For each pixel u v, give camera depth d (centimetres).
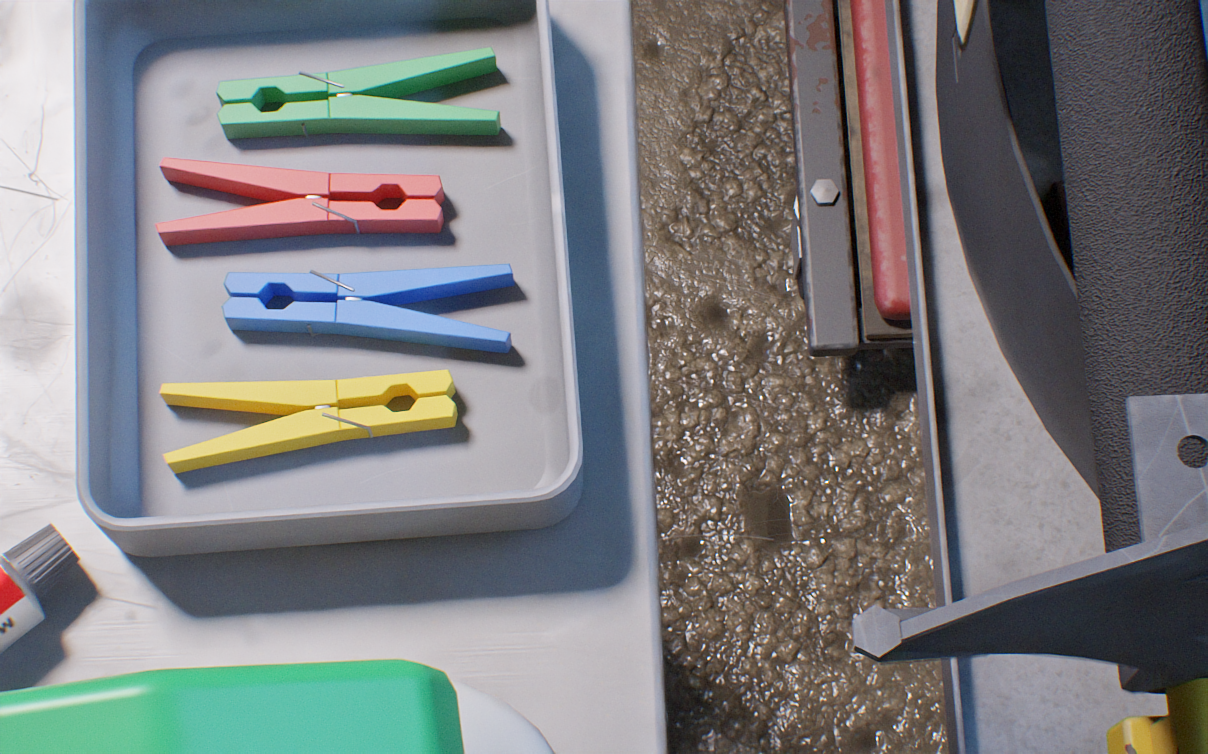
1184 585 41.5
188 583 56.6
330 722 29.0
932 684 141.1
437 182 58.4
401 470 57.1
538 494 53.7
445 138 59.8
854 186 141.7
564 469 56.9
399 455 57.2
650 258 149.6
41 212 59.6
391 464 57.1
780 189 151.0
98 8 58.9
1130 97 77.0
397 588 56.6
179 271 58.7
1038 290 104.7
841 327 138.1
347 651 56.1
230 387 56.7
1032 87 120.6
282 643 56.2
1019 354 111.4
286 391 56.7
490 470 57.1
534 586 56.6
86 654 56.1
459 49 60.6
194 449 56.2
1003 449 114.6
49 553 55.1
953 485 114.1
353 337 58.2
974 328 116.6
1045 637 42.4
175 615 56.4
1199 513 41.6
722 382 147.0
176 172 58.7
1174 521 41.5
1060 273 100.9
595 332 58.6
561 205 55.9
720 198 150.9
